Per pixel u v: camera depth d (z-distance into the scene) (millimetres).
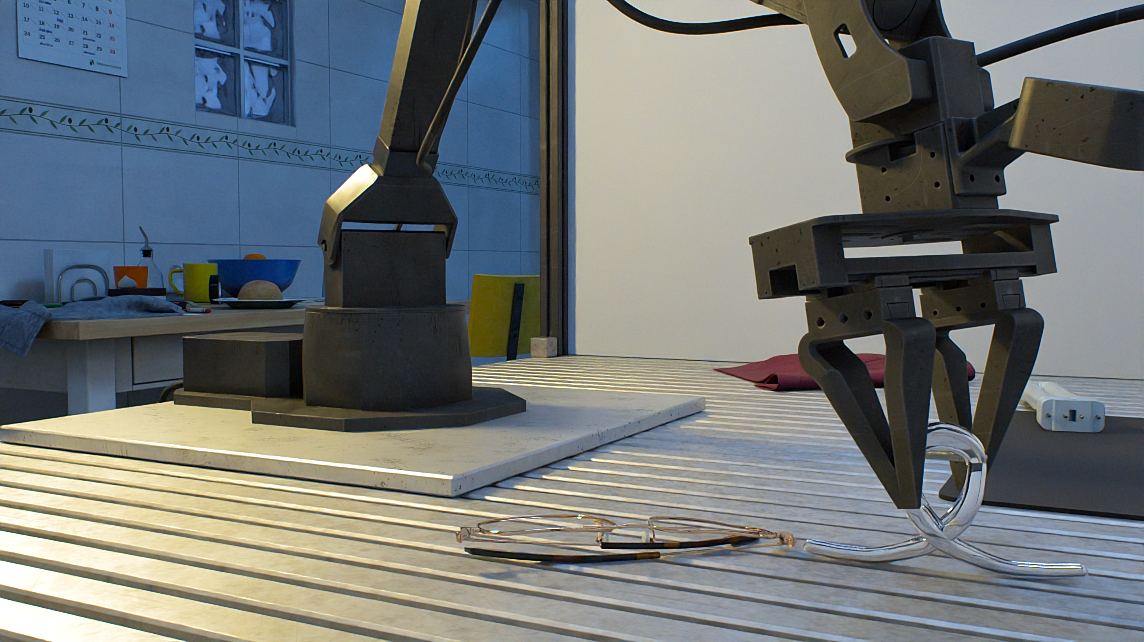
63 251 2429
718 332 1364
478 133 4156
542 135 1436
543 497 564
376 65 3587
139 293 2206
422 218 799
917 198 411
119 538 480
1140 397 991
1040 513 527
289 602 388
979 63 451
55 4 2515
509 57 4345
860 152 430
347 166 3469
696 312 1377
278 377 827
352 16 3471
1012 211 418
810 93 1292
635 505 545
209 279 2392
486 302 2113
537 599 392
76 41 2566
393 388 758
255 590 403
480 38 605
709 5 1347
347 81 3457
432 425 729
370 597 404
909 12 440
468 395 809
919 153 409
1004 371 426
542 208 1442
